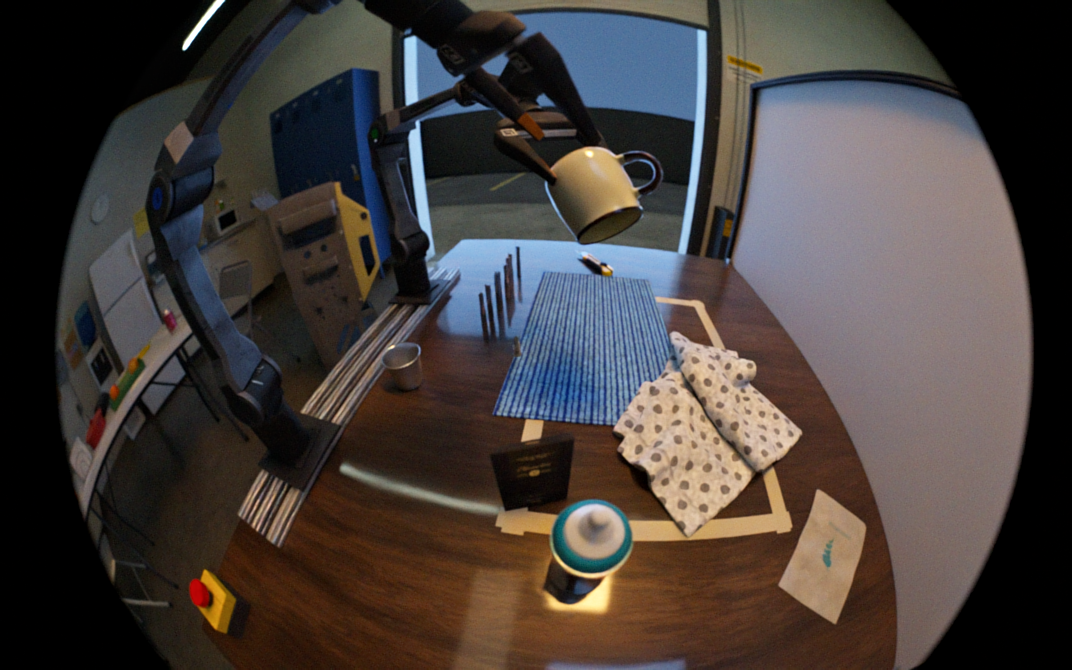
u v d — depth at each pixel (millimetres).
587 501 221
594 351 587
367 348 570
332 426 403
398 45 1449
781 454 374
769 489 338
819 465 350
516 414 467
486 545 310
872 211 299
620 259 972
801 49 945
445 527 324
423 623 226
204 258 1567
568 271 887
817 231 496
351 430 432
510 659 202
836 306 453
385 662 177
